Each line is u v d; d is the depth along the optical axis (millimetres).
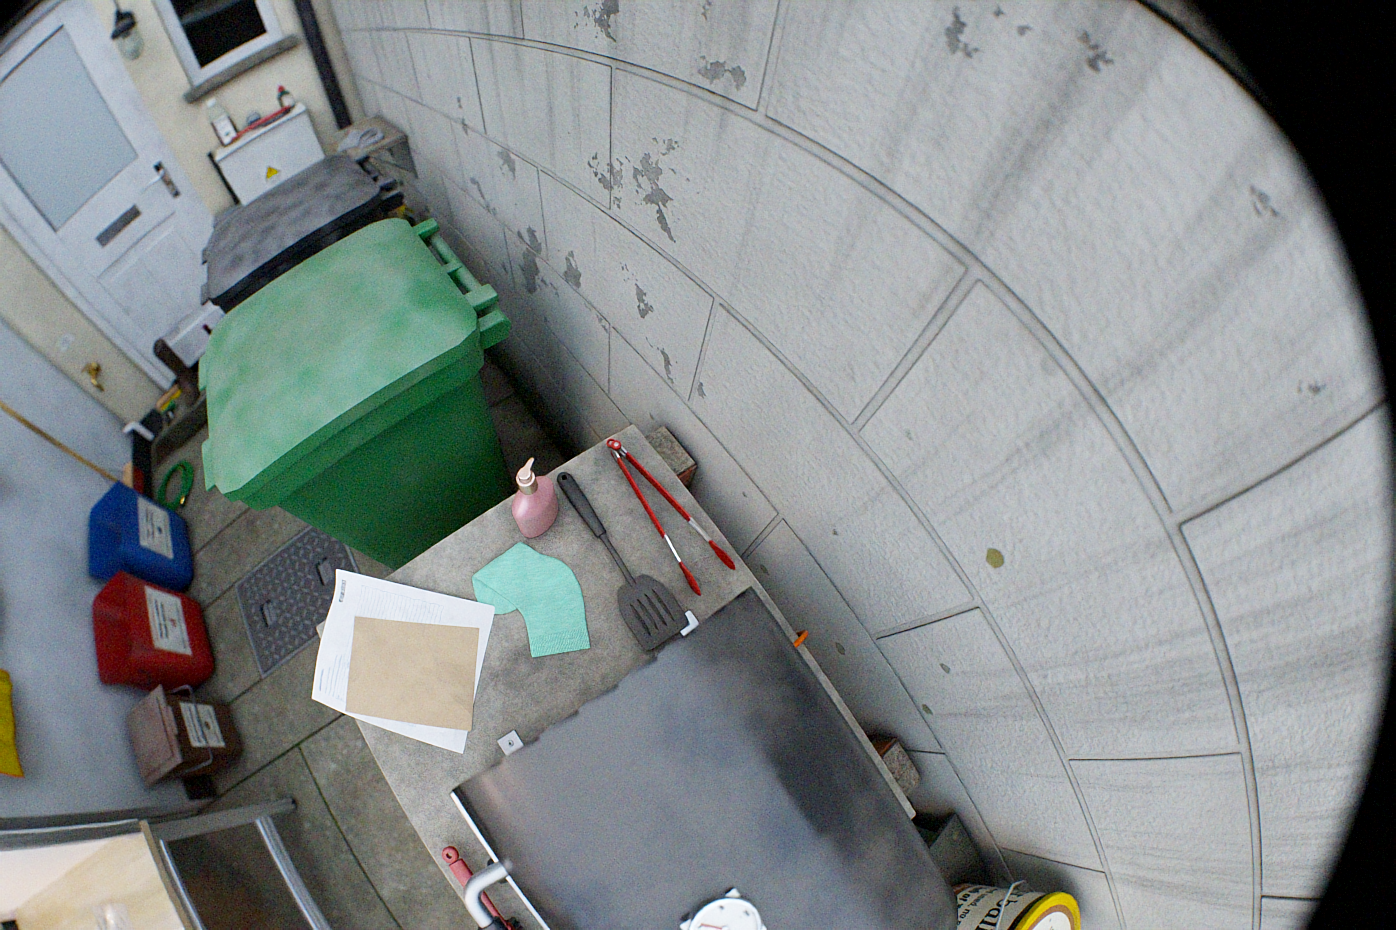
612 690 339
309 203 736
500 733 582
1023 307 196
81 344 1077
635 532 678
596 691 603
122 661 1057
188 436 1740
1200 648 137
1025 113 109
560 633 626
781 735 331
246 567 1532
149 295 1284
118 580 1063
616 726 331
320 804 1250
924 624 460
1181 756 156
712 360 566
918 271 252
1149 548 170
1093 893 262
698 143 339
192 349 1692
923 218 222
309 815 1232
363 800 1268
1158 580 167
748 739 330
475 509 1093
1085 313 155
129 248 1037
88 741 751
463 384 704
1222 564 112
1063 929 264
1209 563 122
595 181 515
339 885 1152
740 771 320
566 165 540
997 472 283
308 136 1117
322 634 621
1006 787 404
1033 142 118
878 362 340
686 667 349
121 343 1302
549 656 618
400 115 961
